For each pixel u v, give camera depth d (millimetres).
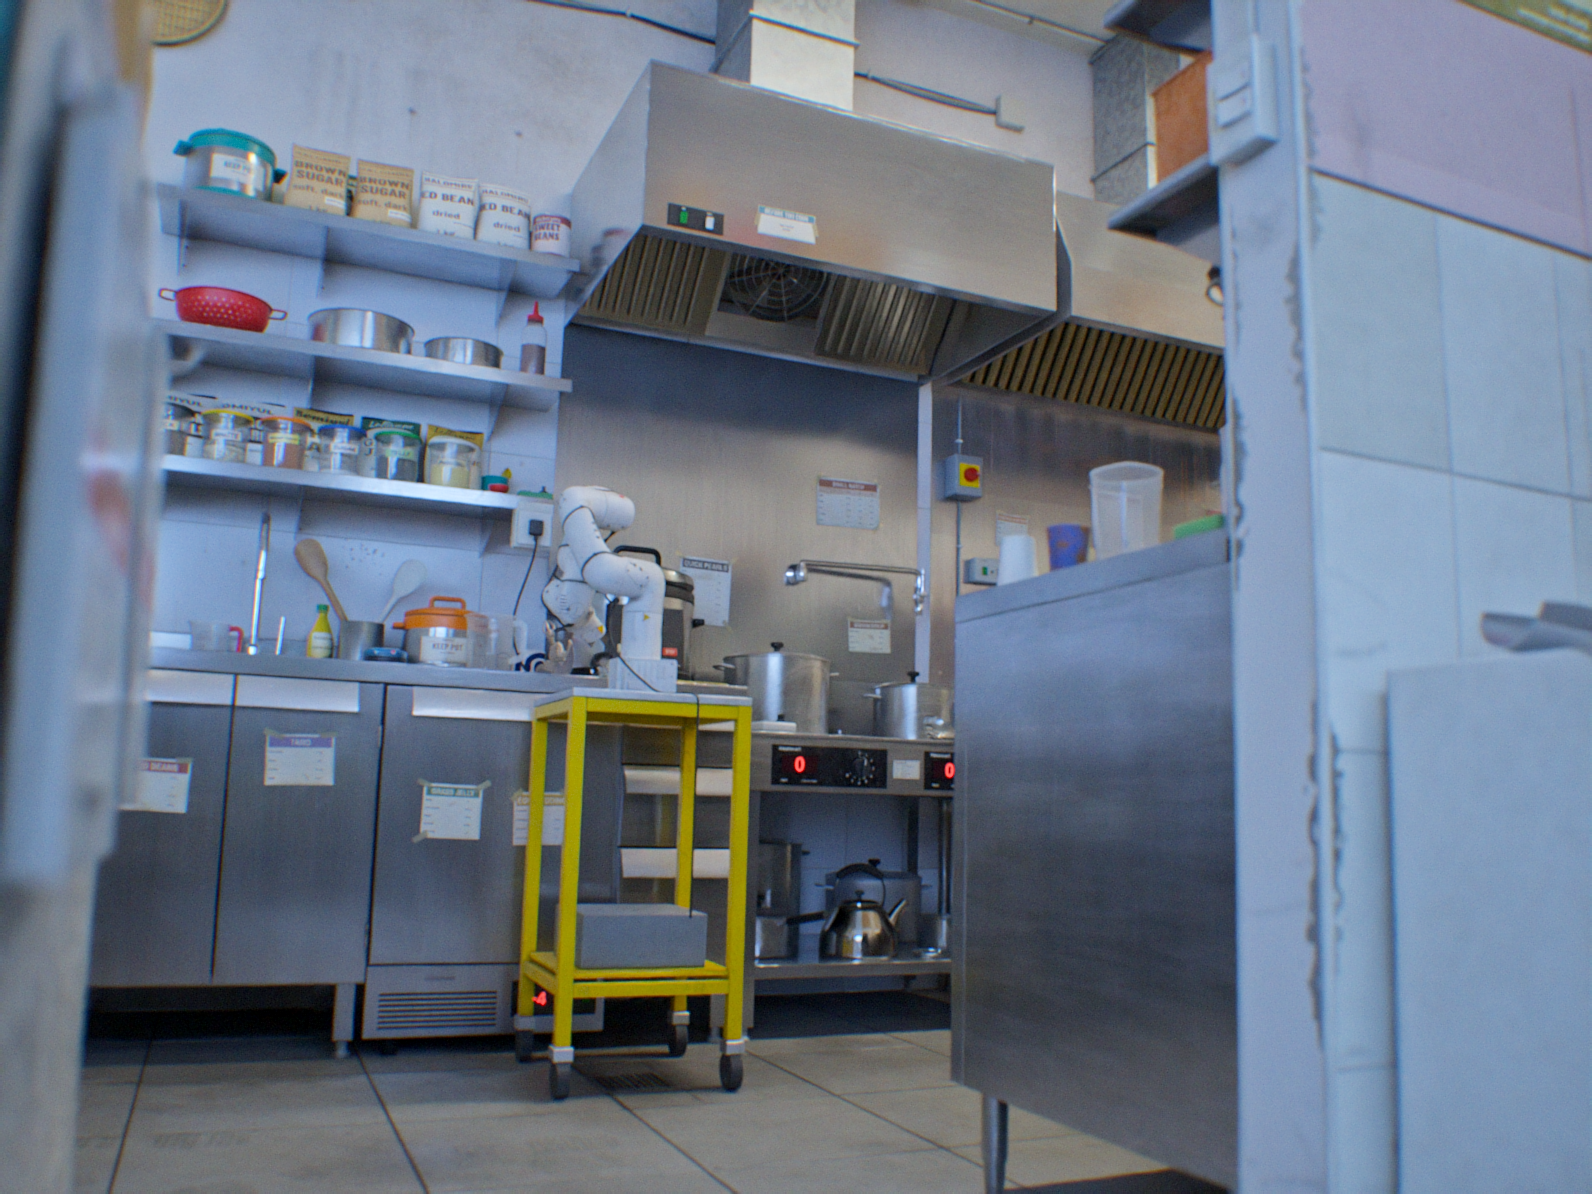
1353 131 1369
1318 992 1212
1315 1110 1203
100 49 584
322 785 2589
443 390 3416
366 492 3204
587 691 2408
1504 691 1122
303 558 3197
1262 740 1313
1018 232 3405
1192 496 4506
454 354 3269
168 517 3176
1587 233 1519
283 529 3284
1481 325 1415
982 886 1807
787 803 3753
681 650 3169
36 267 488
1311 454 1282
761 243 3088
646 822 2853
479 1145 1971
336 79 3482
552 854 2758
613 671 2591
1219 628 1415
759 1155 1969
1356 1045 1210
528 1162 1889
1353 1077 1203
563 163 3721
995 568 4086
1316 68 1359
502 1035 2894
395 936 2607
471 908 2675
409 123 3550
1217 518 1441
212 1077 2350
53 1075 773
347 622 3179
